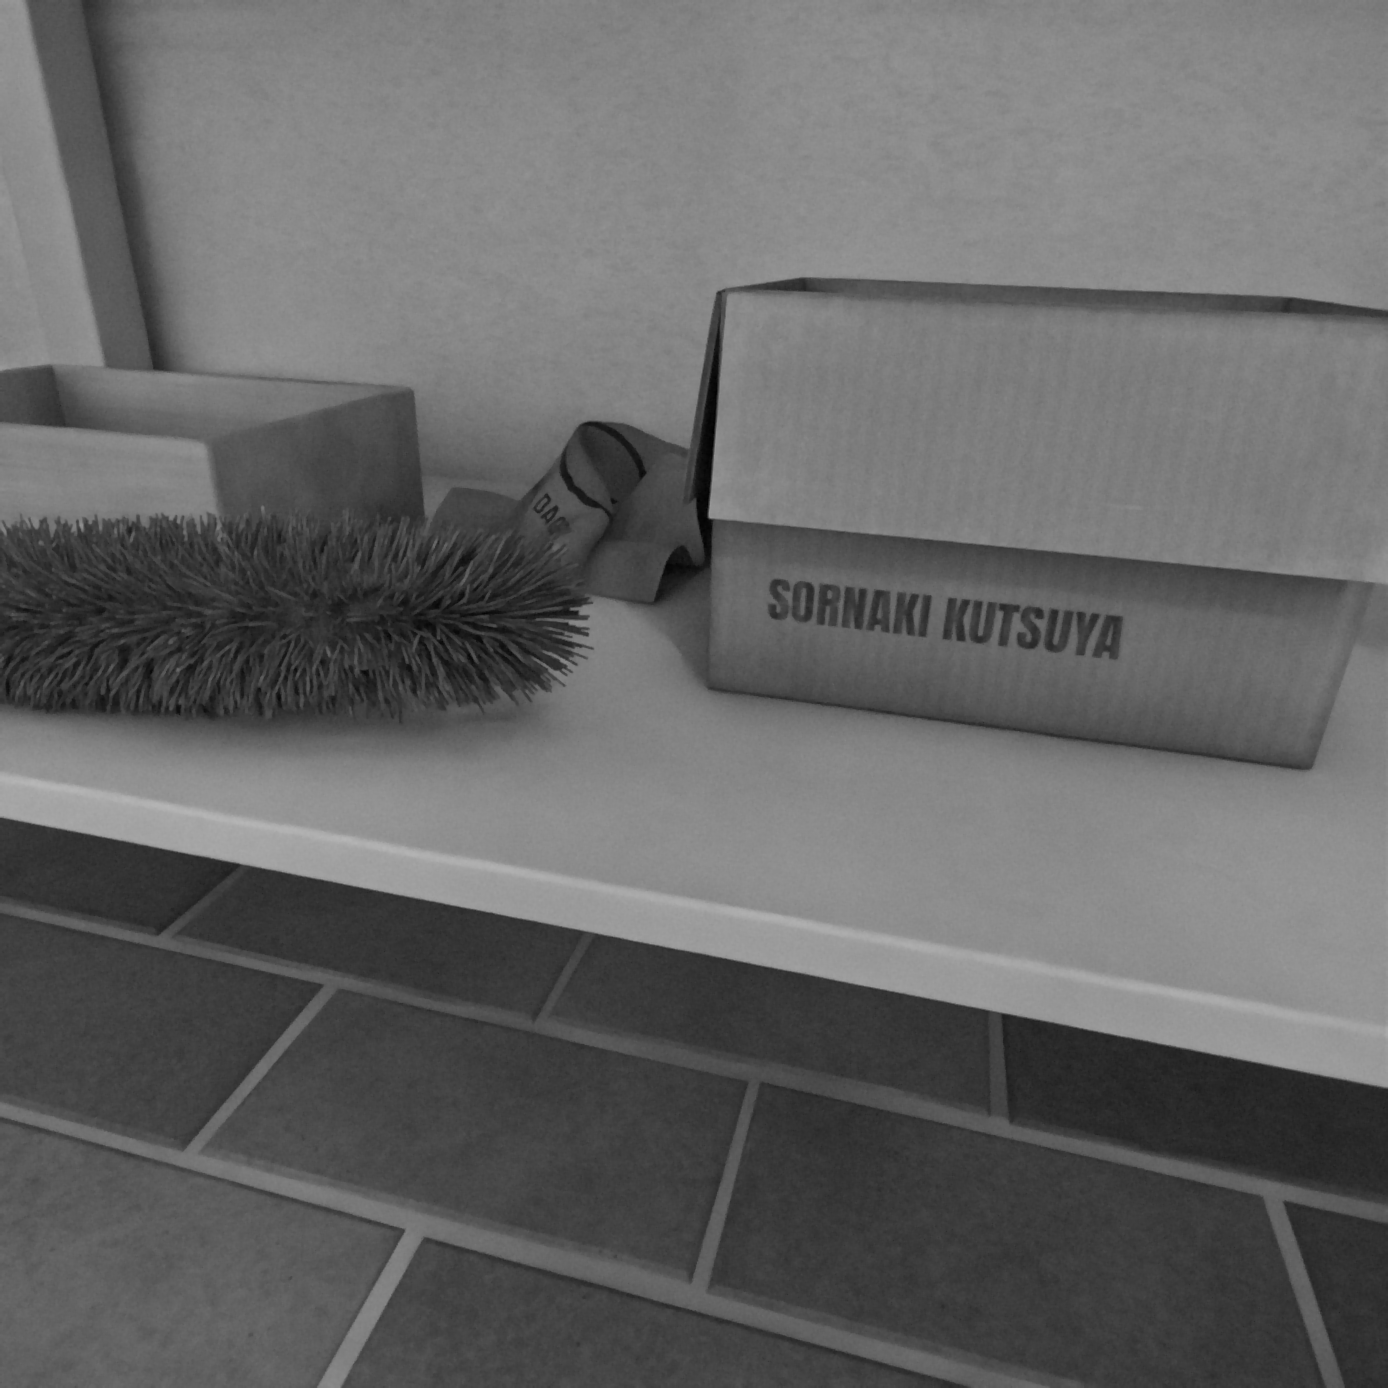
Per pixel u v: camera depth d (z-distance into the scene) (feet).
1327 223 2.195
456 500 2.455
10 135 2.615
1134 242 2.302
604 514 2.139
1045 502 1.260
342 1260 1.576
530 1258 1.598
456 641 1.234
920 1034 2.070
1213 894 1.101
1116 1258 1.620
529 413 2.858
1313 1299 1.576
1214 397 1.189
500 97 2.535
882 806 1.253
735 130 2.426
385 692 1.273
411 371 2.899
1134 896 1.093
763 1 2.302
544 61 2.474
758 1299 1.542
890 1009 2.135
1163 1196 1.730
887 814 1.236
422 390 2.914
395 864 1.145
